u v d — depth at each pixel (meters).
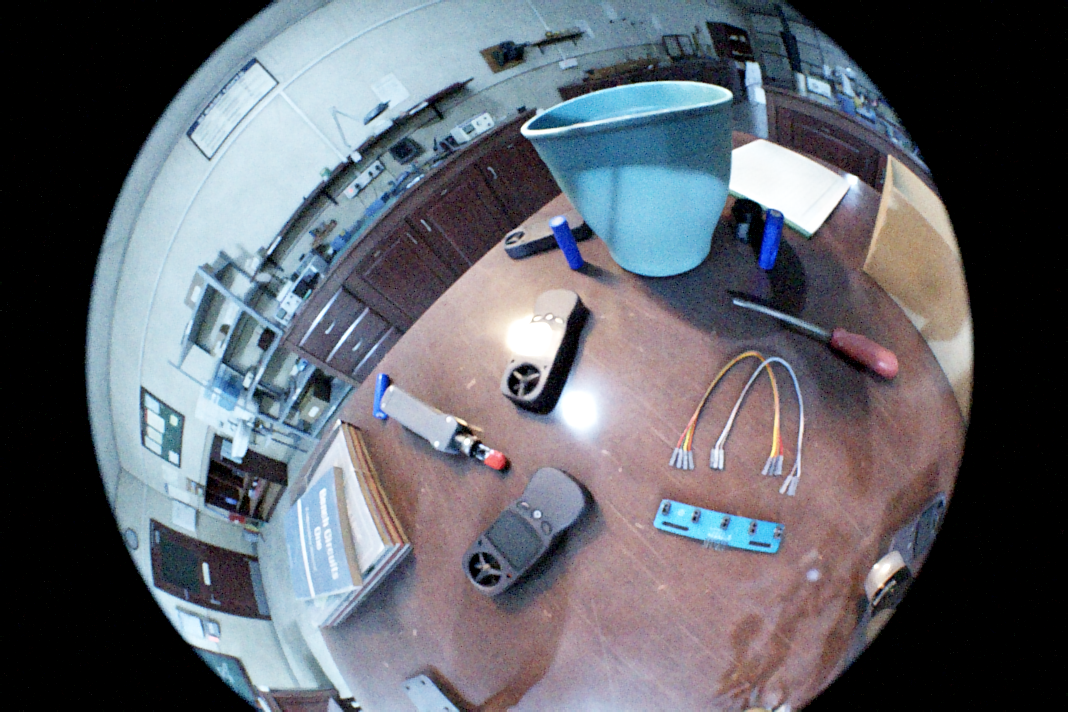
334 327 1.425
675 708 0.051
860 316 0.117
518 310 0.308
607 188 0.158
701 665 0.073
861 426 0.092
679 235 0.180
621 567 0.146
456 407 0.280
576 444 0.207
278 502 2.110
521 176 1.560
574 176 0.165
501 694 0.106
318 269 1.217
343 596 0.182
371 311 1.536
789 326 0.161
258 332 1.564
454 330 0.344
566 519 0.163
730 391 0.169
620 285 0.261
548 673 0.112
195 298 0.834
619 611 0.128
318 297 1.274
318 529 0.219
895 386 0.074
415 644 0.156
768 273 0.188
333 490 0.235
